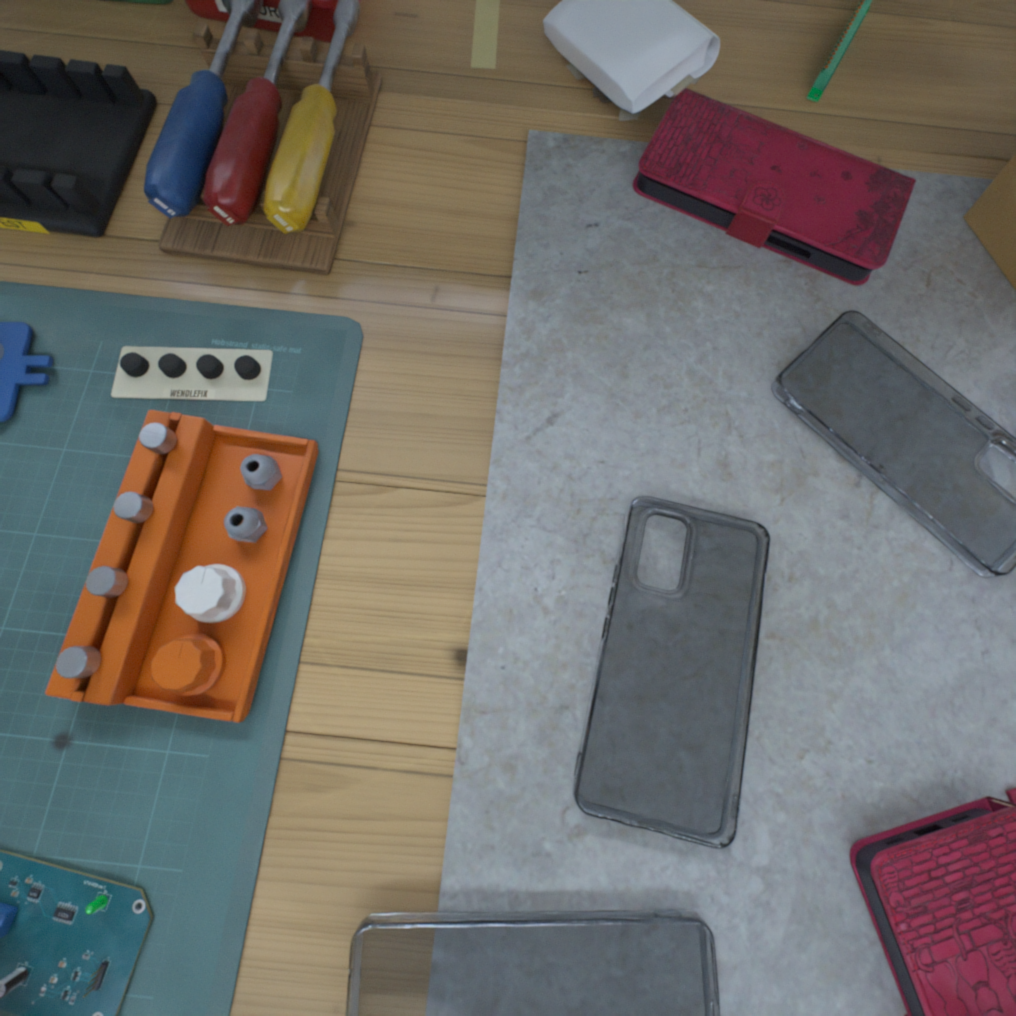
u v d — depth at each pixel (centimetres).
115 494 28.4
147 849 24.1
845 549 28.6
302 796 25.0
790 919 24.0
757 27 39.3
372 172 34.8
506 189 34.7
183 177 29.4
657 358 31.4
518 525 28.4
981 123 37.5
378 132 35.7
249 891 23.8
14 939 22.8
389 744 25.8
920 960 22.2
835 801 25.3
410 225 33.7
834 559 28.5
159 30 37.5
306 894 24.0
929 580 28.3
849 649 27.2
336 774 25.3
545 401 30.4
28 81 33.5
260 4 34.3
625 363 31.2
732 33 39.1
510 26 38.6
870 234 32.0
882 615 27.7
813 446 30.2
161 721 25.5
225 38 32.6
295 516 27.4
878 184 33.0
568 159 35.1
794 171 33.1
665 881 24.2
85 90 33.6
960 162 36.5
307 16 34.1
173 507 26.4
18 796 24.5
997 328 32.6
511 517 28.5
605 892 24.1
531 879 24.1
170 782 24.8
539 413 30.2
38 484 28.4
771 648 27.1
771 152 33.4
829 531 28.9
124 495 25.3
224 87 31.9
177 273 32.3
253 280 32.3
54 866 23.6
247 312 31.5
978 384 31.5
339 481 29.3
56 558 27.4
